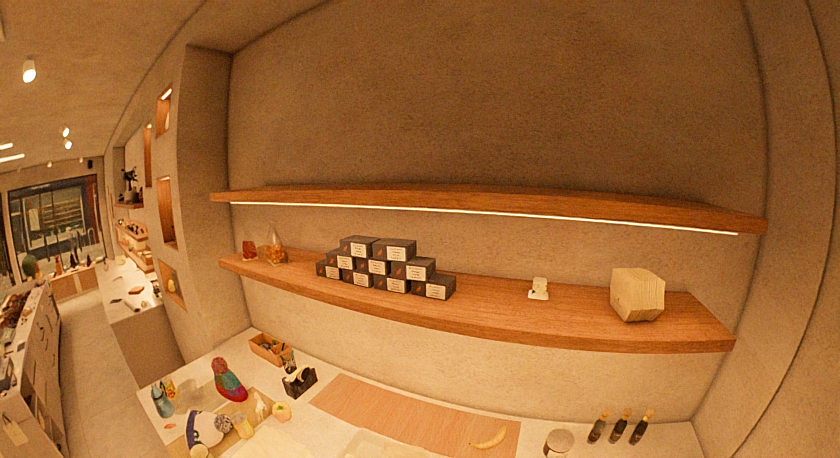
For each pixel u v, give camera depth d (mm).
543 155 813
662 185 672
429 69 892
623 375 815
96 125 1792
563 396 927
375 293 821
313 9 1019
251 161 1345
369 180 1069
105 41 663
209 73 1188
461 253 984
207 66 1161
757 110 430
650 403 774
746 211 530
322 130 1114
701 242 635
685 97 572
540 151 814
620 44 626
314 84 1089
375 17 920
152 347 1617
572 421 927
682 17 488
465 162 915
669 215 428
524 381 982
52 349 984
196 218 1282
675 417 723
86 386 1131
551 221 843
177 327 1710
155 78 1229
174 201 1204
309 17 1035
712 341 404
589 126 736
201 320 1334
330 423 984
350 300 779
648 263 731
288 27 1093
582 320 617
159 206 1377
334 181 1137
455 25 820
